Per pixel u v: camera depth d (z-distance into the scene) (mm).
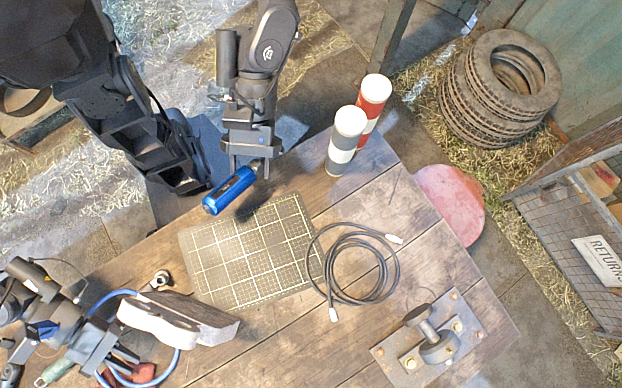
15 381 640
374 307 701
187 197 1484
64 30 434
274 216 754
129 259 731
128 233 1611
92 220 1629
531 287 1519
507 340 674
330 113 1782
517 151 1728
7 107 1581
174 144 1016
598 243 1185
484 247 1580
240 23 1968
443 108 1711
